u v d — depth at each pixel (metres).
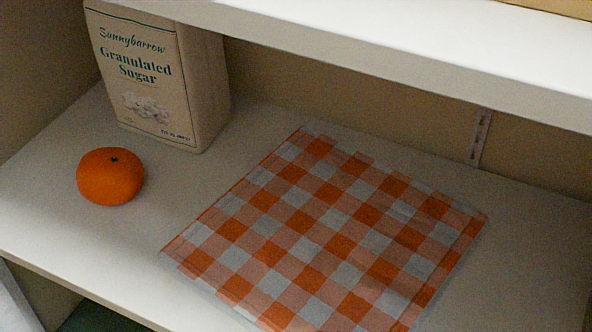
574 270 0.593
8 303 0.787
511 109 0.240
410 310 0.563
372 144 0.722
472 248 0.613
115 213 0.657
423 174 0.687
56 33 0.742
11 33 0.682
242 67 0.780
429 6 0.265
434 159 0.703
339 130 0.741
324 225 0.635
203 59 0.646
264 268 0.599
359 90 0.716
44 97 0.757
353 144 0.723
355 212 0.646
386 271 0.594
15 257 0.624
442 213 0.643
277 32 0.270
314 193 0.666
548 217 0.640
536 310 0.564
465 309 0.566
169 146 0.728
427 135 0.712
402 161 0.702
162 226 0.643
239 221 0.641
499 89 0.237
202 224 0.639
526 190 0.667
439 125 0.695
